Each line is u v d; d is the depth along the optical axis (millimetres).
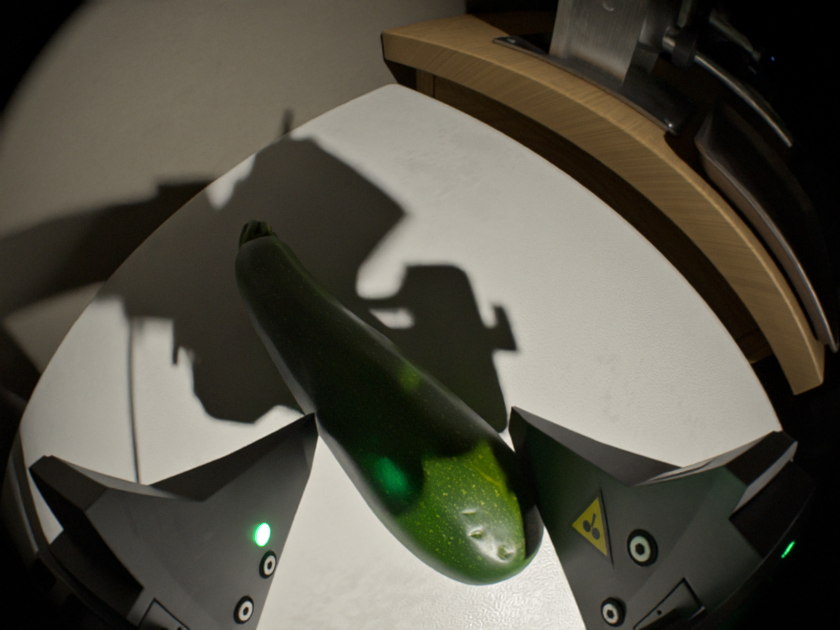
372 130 212
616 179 233
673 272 147
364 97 238
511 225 166
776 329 117
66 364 158
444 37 241
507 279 153
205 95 214
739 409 108
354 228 173
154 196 254
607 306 143
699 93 223
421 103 225
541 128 265
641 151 164
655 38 127
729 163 152
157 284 174
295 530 114
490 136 201
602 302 144
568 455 61
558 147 266
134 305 170
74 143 135
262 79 244
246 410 137
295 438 79
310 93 297
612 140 179
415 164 191
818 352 76
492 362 138
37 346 204
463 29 255
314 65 268
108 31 79
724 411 110
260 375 144
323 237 173
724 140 169
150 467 126
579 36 174
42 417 140
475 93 295
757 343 164
